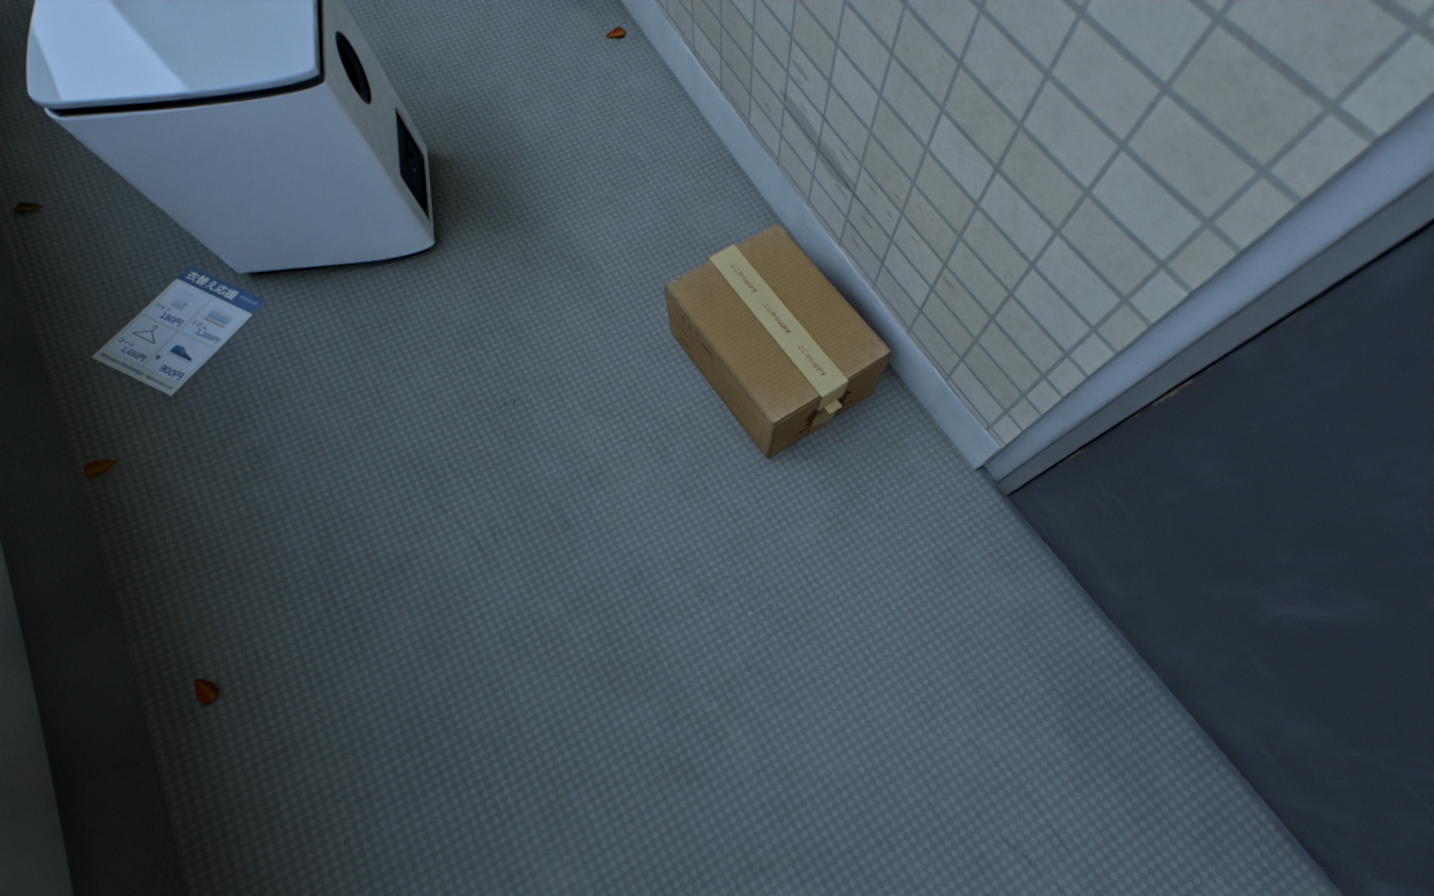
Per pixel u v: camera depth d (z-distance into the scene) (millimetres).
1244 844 810
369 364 1046
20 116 1214
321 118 868
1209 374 586
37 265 1104
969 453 970
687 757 836
